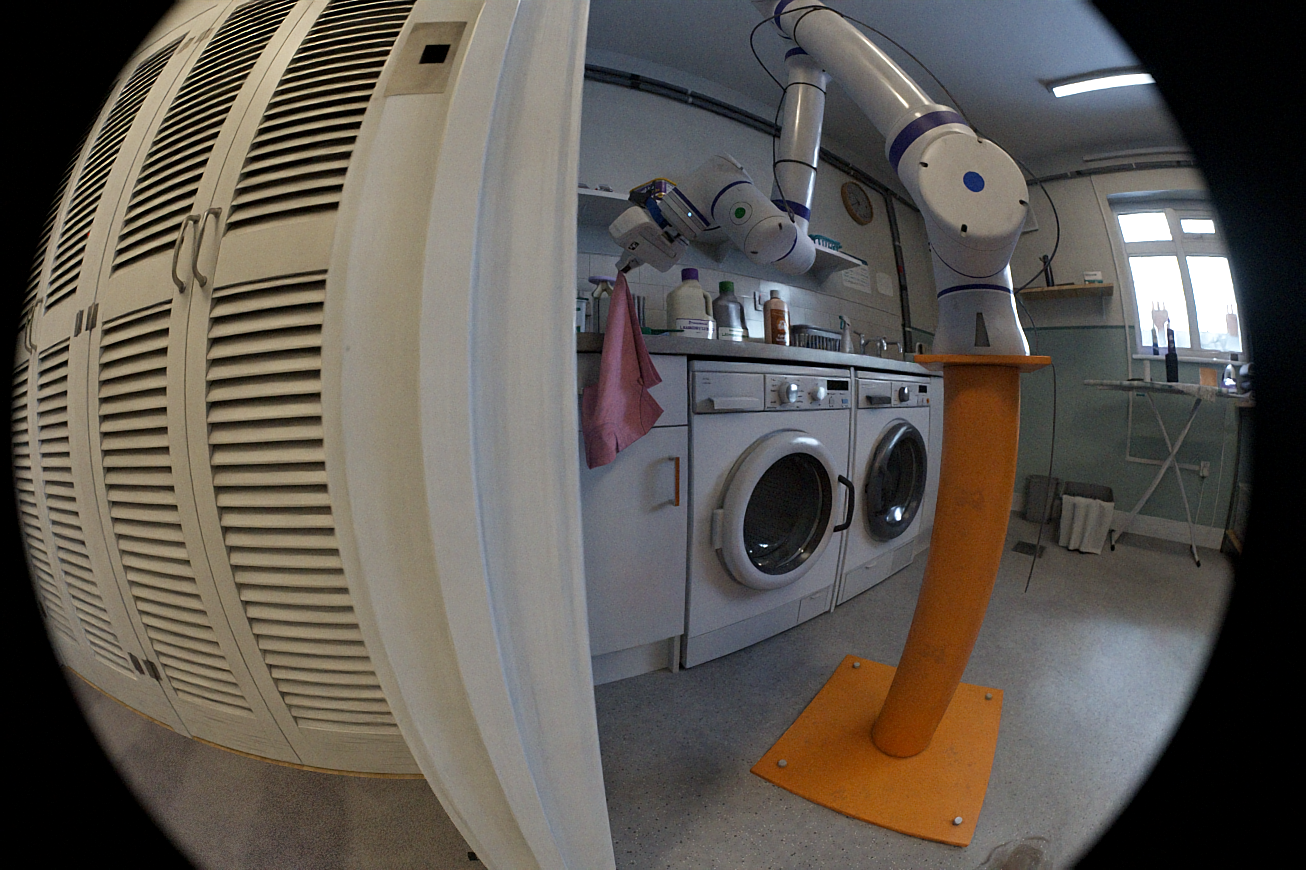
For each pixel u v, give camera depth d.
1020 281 1.644
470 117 0.171
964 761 0.393
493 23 0.162
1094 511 0.931
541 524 0.219
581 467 0.817
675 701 0.850
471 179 0.177
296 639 0.439
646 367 0.754
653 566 0.898
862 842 0.320
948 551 0.499
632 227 0.628
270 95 0.308
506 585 0.213
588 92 1.318
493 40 0.165
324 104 0.544
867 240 2.043
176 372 0.321
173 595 0.309
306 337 0.441
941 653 0.477
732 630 1.017
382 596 0.184
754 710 0.783
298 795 0.313
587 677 0.240
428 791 0.476
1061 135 0.823
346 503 0.178
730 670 0.964
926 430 1.376
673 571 0.920
